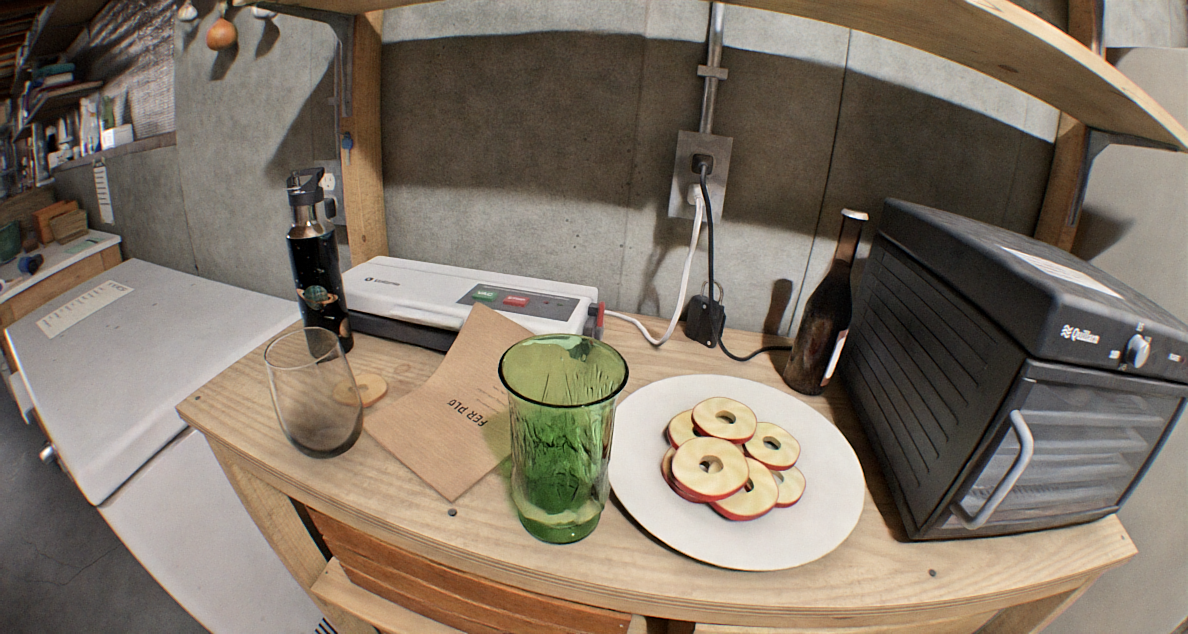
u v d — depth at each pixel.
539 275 0.689
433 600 0.491
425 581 0.465
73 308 0.517
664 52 0.521
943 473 0.266
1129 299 0.204
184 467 0.413
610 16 0.512
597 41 0.529
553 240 0.660
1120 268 0.340
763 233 0.597
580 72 0.551
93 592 0.474
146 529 0.322
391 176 0.664
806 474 0.376
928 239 0.347
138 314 0.565
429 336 0.512
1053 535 0.259
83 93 0.769
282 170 0.699
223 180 0.739
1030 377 0.198
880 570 0.272
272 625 0.540
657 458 0.391
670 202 0.555
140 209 0.858
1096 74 0.194
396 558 0.455
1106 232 0.370
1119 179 0.333
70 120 0.957
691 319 0.607
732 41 0.498
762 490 0.338
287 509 0.495
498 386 0.453
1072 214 0.405
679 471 0.349
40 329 0.410
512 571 0.284
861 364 0.464
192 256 0.865
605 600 0.315
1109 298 0.188
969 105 0.453
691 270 0.640
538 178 0.624
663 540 0.290
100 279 0.668
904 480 0.320
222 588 0.443
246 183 0.729
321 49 0.586
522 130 0.598
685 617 0.310
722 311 0.576
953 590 0.239
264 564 0.555
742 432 0.399
